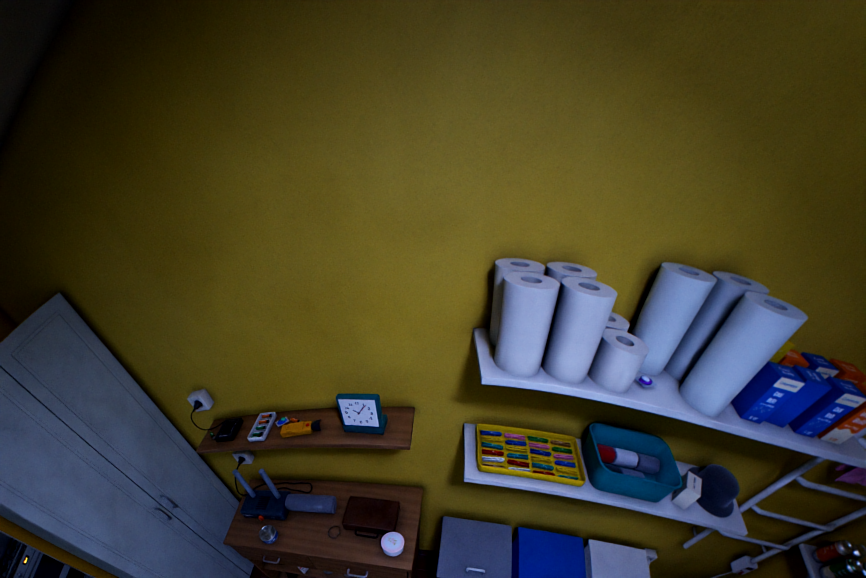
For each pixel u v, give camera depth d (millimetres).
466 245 399
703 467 518
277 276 596
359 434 936
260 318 737
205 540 1716
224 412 1197
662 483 498
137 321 782
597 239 261
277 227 464
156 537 1371
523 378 472
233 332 801
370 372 840
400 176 306
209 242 514
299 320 721
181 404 1194
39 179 290
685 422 458
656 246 209
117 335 845
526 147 186
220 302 697
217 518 1783
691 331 255
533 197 255
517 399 725
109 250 519
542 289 302
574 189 209
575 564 1095
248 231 480
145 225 459
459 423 908
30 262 512
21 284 584
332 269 551
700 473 493
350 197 371
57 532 901
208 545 1747
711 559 791
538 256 352
